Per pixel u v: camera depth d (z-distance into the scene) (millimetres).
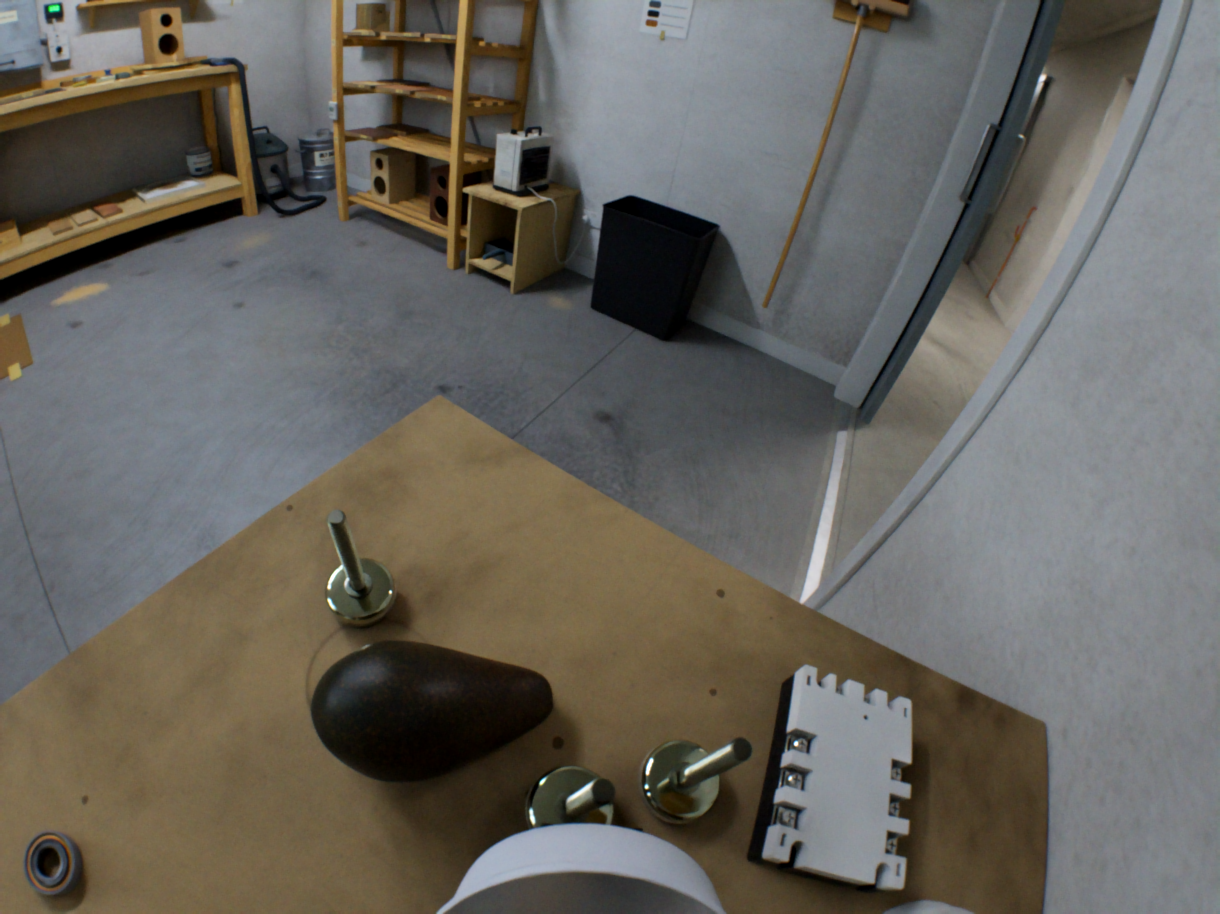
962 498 514
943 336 2623
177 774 156
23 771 123
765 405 1755
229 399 1376
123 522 955
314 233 2472
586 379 1734
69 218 1879
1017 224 3359
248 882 129
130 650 195
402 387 1557
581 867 71
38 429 1093
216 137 2582
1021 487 392
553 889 63
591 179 2189
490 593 276
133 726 165
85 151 1974
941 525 538
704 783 185
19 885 83
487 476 350
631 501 1307
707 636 268
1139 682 154
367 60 2608
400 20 2300
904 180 1466
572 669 244
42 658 639
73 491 975
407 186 2610
